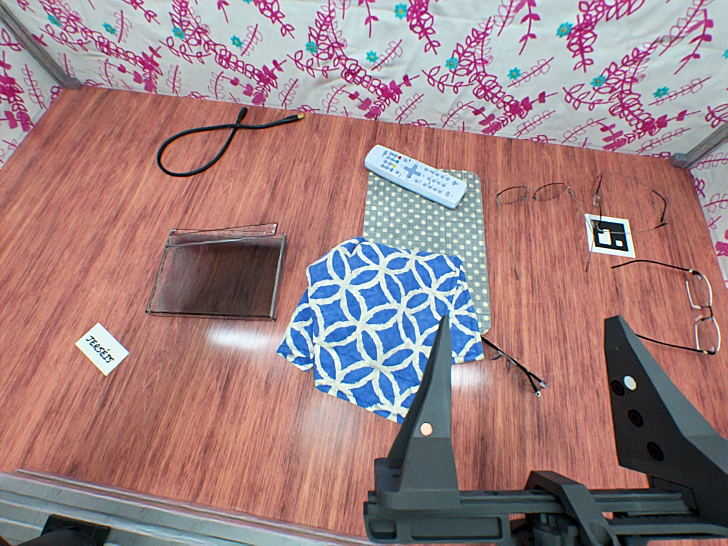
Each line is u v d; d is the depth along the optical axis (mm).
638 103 524
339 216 550
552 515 131
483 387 442
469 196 568
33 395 431
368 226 541
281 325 474
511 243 533
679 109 521
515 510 132
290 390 438
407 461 122
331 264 453
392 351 437
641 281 508
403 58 521
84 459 402
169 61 593
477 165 598
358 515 382
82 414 423
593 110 548
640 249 531
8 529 340
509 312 485
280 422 422
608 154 613
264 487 393
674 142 577
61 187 569
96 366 447
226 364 451
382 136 625
